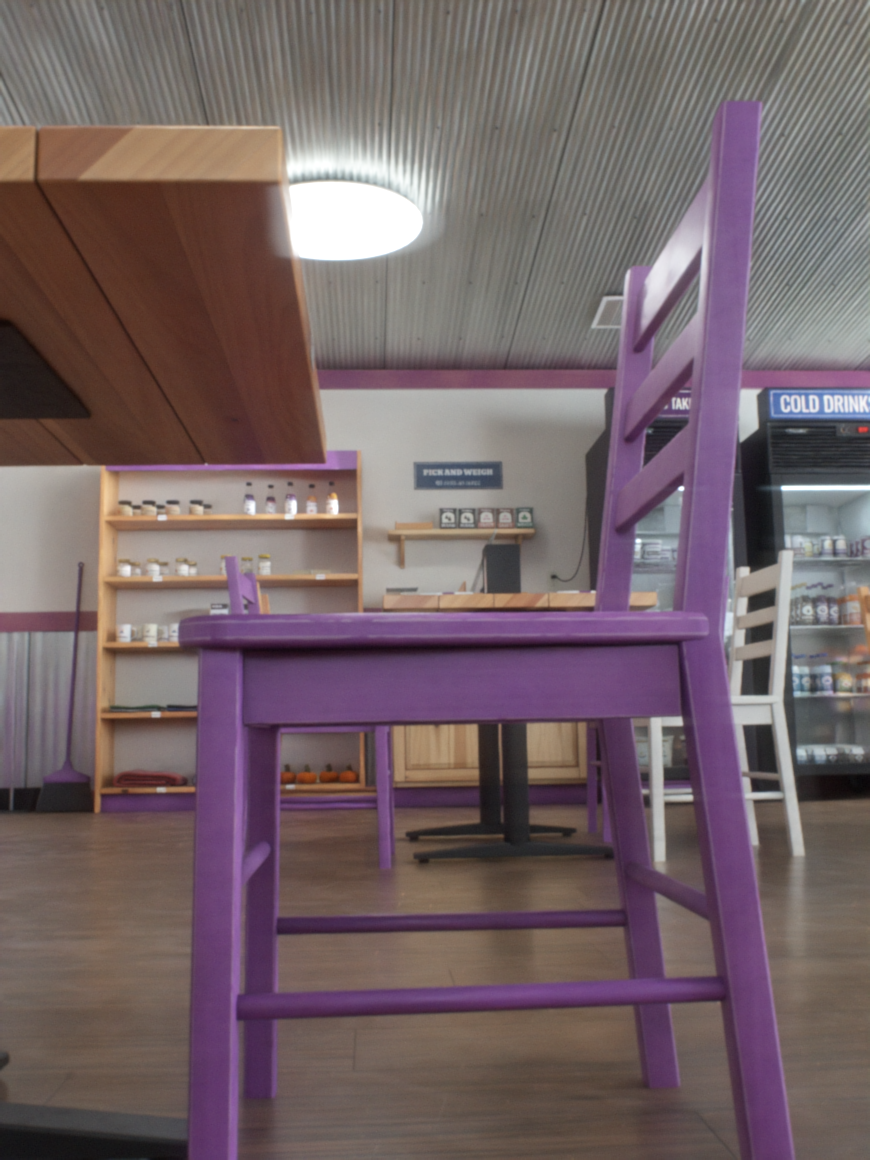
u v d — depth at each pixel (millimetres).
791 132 4425
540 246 5235
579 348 6315
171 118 4251
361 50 3917
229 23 3780
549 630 870
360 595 6000
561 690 881
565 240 5200
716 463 905
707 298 926
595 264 5403
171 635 5985
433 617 862
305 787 5861
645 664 888
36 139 711
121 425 1263
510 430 6531
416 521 6433
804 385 6643
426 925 1193
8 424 1249
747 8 3758
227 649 857
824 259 5405
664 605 6325
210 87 4088
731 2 3728
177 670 6225
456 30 3831
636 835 1205
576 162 4598
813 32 3870
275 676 871
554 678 882
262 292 892
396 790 5835
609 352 6369
